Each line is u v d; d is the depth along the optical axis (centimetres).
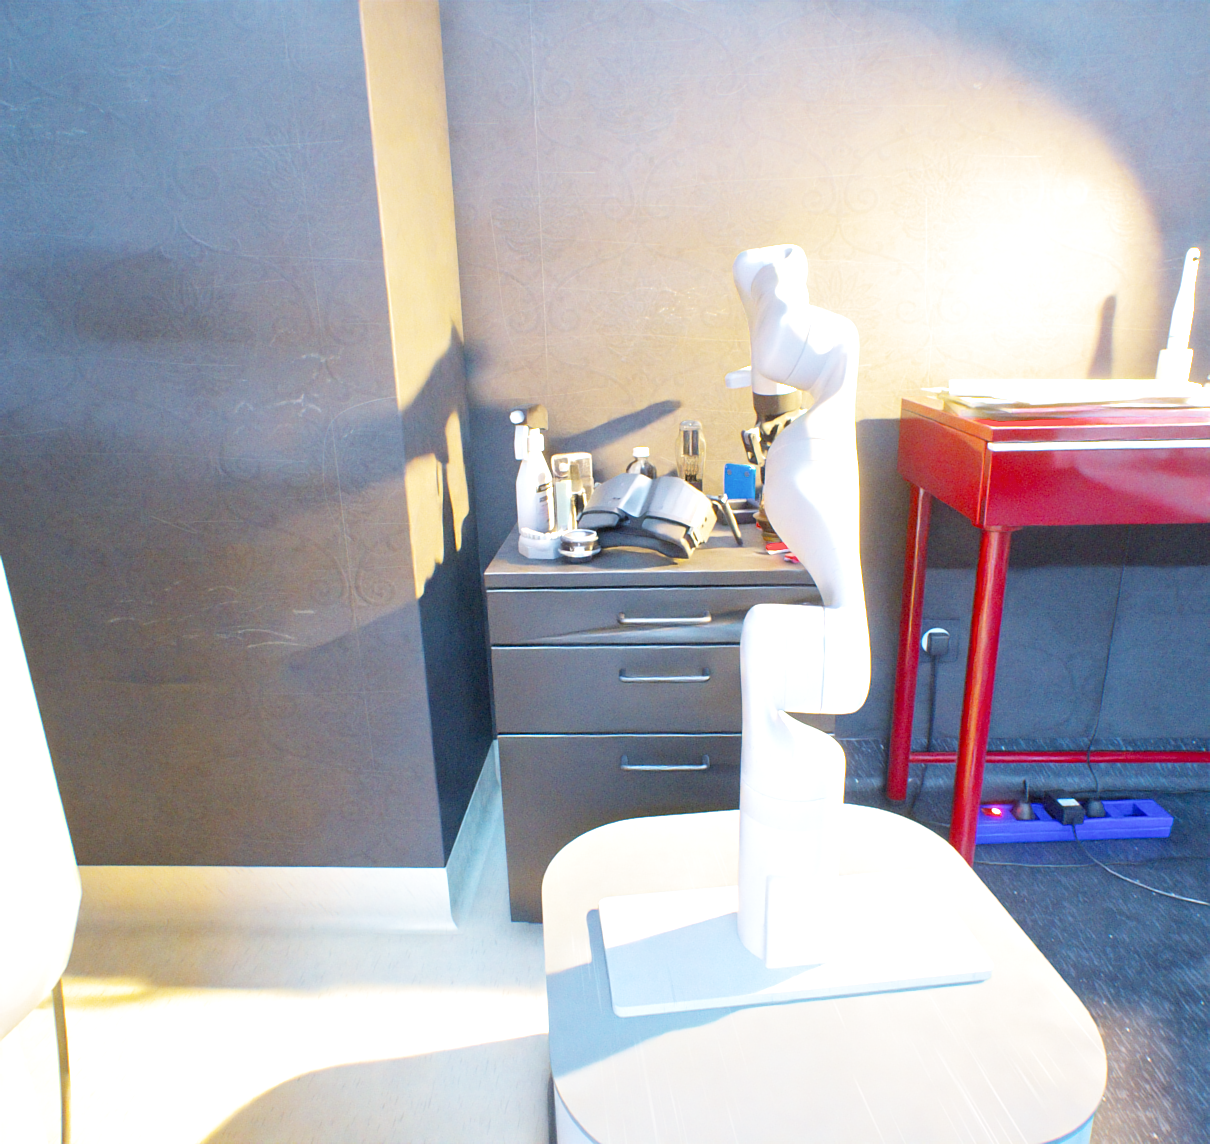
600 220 138.9
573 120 134.7
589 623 112.1
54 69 98.9
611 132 135.0
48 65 98.9
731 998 75.7
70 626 120.0
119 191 102.5
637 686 114.5
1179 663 156.7
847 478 82.4
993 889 136.1
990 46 129.0
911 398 139.8
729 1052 71.1
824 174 135.3
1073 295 138.9
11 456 113.0
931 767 165.2
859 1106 65.9
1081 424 104.8
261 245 103.6
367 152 99.9
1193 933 125.5
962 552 152.5
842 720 163.3
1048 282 138.5
